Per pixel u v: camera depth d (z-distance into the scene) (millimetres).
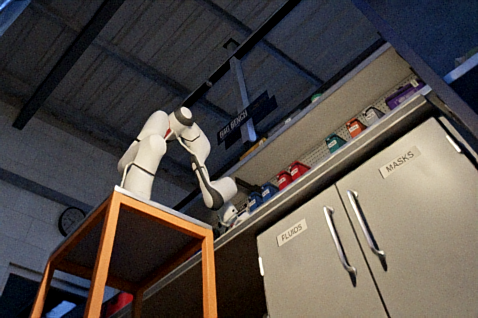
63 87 4179
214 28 3885
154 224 1122
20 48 3904
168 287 1392
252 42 3433
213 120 4505
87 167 4171
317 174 1115
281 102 4398
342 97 1944
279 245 1119
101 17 3318
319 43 3999
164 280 1403
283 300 1007
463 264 743
